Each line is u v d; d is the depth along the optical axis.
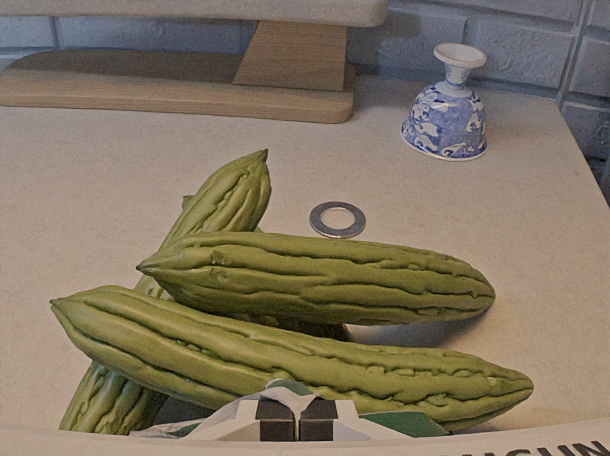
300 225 0.342
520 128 0.459
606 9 0.463
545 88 0.533
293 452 0.088
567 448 0.082
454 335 0.275
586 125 0.546
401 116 0.463
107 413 0.193
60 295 0.285
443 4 0.496
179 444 0.090
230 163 0.243
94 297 0.180
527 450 0.083
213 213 0.228
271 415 0.129
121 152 0.403
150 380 0.176
